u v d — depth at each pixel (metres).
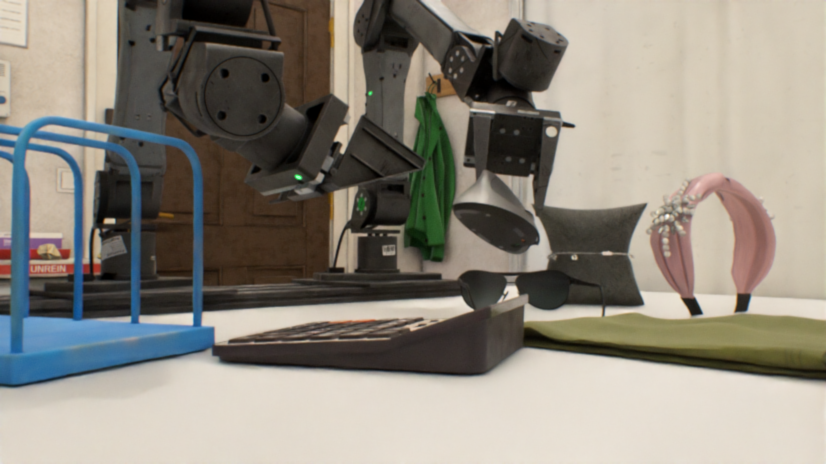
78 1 2.726
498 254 3.563
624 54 1.426
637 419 0.349
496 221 0.770
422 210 3.668
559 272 0.962
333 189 0.627
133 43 0.831
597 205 1.475
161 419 0.347
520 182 1.567
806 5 1.201
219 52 0.530
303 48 3.416
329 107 0.634
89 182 2.716
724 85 1.290
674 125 1.358
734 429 0.330
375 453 0.290
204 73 0.529
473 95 0.978
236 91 0.540
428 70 3.894
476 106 0.863
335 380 0.449
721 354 0.486
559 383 0.441
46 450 0.294
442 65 1.024
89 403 0.382
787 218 1.219
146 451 0.293
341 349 0.483
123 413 0.359
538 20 1.582
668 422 0.343
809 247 1.190
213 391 0.414
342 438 0.313
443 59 1.020
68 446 0.300
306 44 3.421
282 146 0.635
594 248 1.013
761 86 1.256
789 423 0.341
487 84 0.977
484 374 0.472
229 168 3.138
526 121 0.845
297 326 0.604
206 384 0.436
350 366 0.486
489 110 0.858
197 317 0.574
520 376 0.465
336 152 0.645
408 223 3.700
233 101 0.541
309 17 3.431
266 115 0.553
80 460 0.280
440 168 3.698
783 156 1.228
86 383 0.438
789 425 0.338
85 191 2.711
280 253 3.304
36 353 0.434
